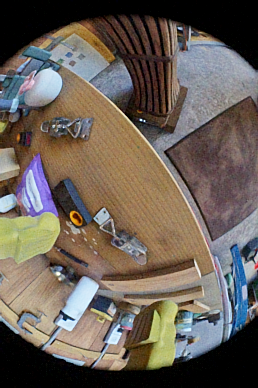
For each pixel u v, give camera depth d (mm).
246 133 551
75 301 199
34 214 213
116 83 817
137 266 204
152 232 166
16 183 291
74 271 325
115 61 680
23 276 240
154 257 182
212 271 157
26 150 212
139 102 637
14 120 175
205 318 251
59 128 157
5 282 135
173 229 154
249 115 435
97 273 267
